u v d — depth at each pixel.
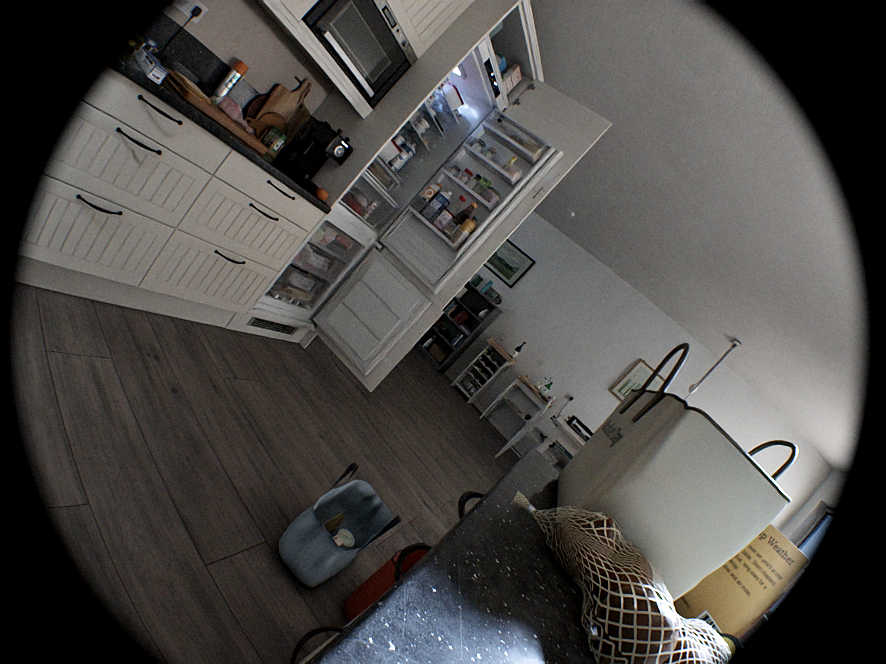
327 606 1.162
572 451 3.504
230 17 1.434
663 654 0.263
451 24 1.823
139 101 1.018
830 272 1.734
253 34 1.560
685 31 1.349
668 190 2.467
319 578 1.125
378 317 2.376
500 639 0.230
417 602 0.208
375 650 0.162
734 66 1.300
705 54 1.374
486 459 3.649
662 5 1.316
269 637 0.938
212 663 0.767
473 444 3.726
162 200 1.300
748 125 1.507
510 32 2.000
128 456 1.048
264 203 1.627
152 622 0.739
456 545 0.289
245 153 1.387
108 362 1.249
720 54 1.307
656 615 0.277
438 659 0.182
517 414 4.950
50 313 1.166
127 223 1.260
